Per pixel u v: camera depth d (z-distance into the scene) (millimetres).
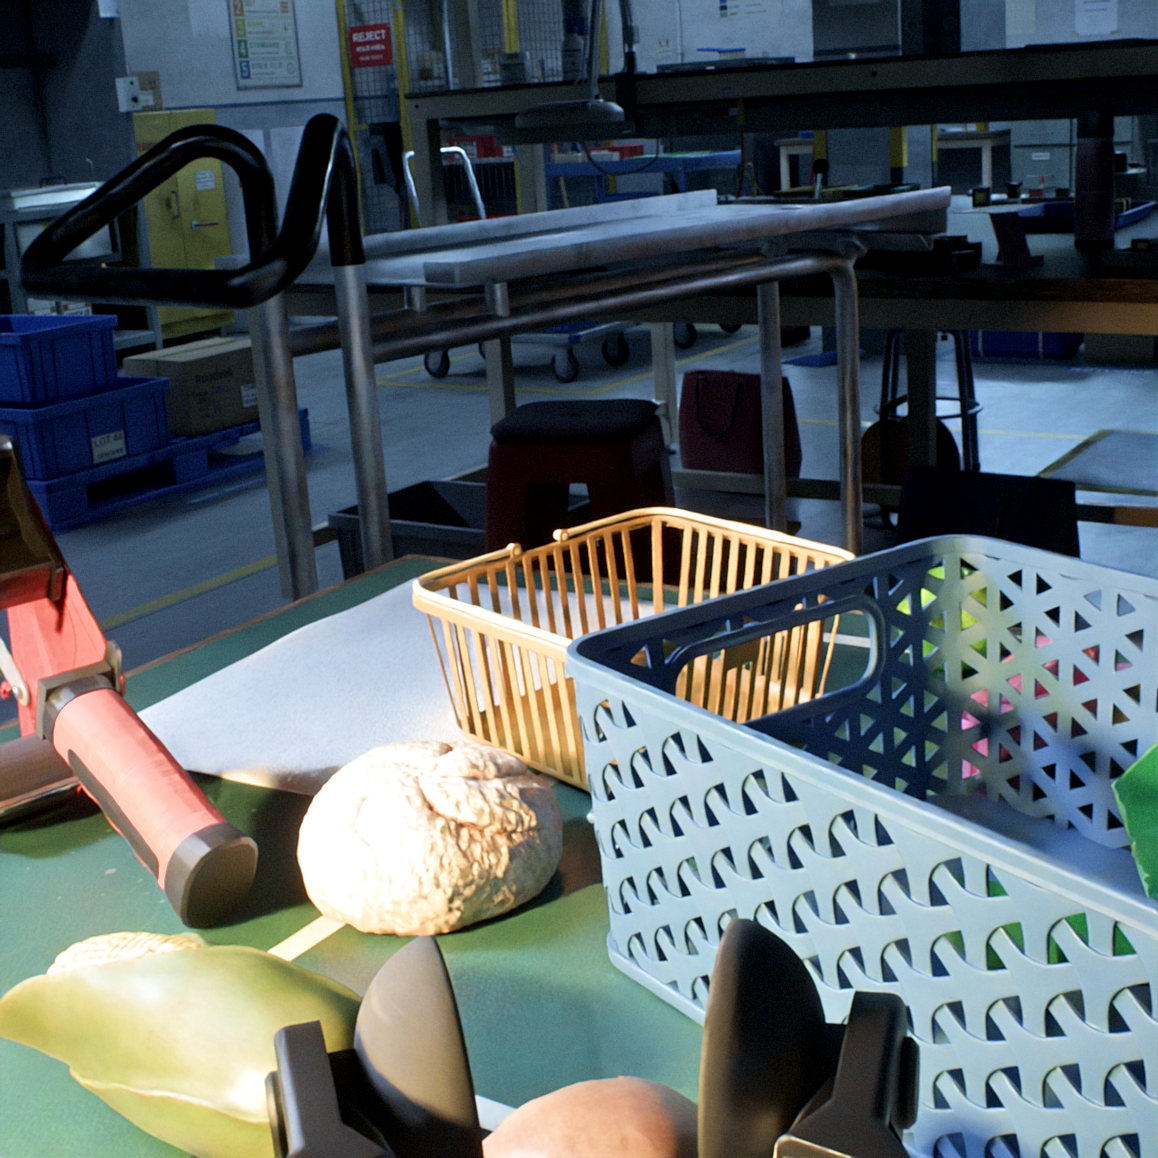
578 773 678
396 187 3562
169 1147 469
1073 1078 461
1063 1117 383
